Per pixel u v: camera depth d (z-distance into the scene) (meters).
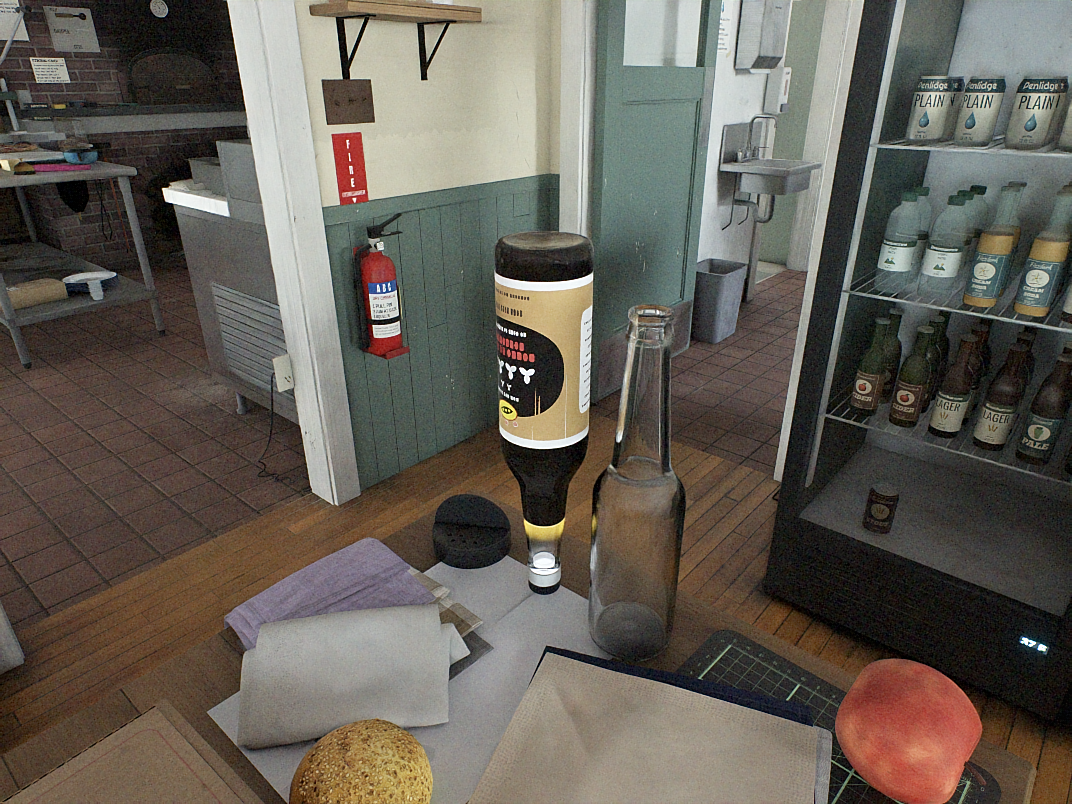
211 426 2.816
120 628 1.783
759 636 0.493
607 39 2.370
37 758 0.406
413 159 2.156
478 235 2.460
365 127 1.998
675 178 3.018
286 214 1.893
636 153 2.725
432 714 0.422
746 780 0.385
